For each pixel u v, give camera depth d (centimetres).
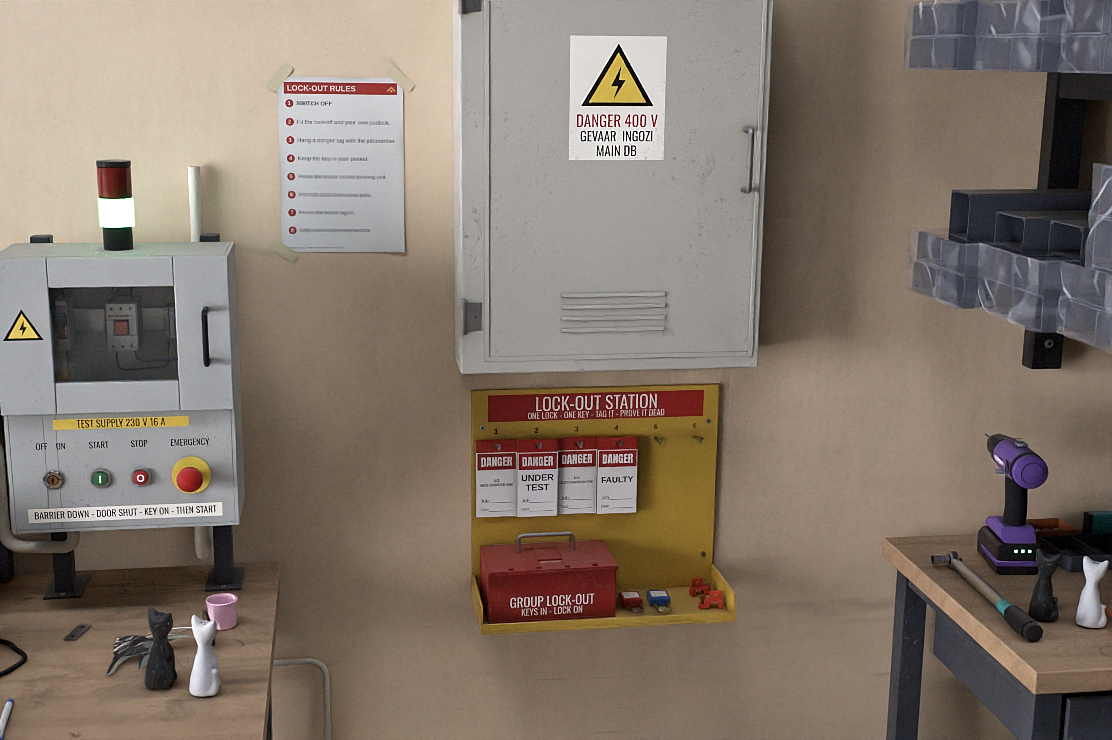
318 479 253.3
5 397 211.8
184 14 232.7
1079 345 270.1
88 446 216.9
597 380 257.1
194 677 198.8
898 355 264.9
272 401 249.0
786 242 256.8
